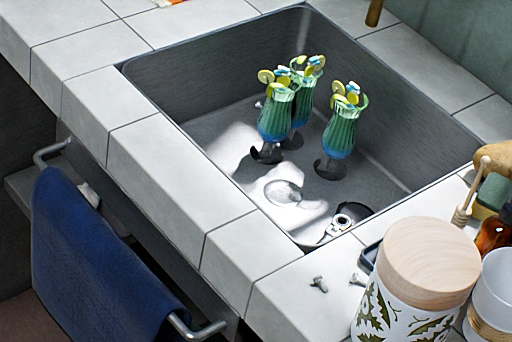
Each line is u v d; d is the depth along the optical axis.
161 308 1.107
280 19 1.473
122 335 1.190
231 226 1.102
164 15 1.395
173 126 1.215
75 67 1.270
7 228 1.803
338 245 1.109
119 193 1.216
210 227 1.095
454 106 1.352
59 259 1.261
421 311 0.911
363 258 1.086
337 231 1.340
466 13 1.396
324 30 1.475
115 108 1.221
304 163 1.457
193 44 1.371
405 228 0.945
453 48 1.440
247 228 1.104
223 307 1.109
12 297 1.951
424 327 0.928
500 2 1.339
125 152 1.171
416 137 1.399
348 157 1.485
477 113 1.350
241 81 1.507
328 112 1.535
